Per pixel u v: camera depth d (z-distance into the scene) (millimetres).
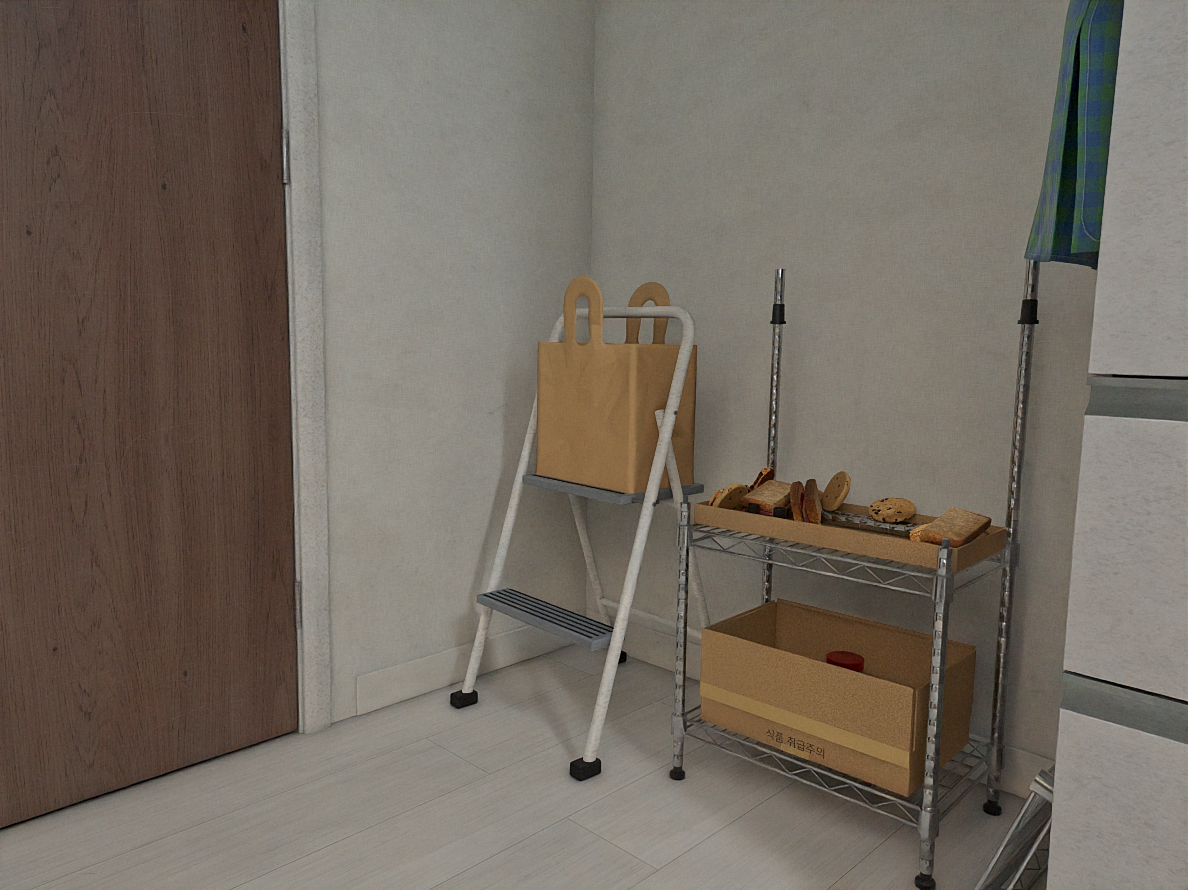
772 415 1635
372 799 1430
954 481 1520
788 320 1723
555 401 1746
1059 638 1423
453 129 1771
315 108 1546
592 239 2076
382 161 1664
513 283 1920
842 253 1633
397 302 1717
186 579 1482
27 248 1277
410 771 1522
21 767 1339
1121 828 851
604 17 1997
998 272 1444
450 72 1753
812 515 1401
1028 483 1437
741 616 1555
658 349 1617
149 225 1388
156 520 1438
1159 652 817
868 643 1525
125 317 1376
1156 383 801
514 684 1906
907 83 1526
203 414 1475
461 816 1384
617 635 1528
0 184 1247
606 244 2046
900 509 1429
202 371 1467
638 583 2058
